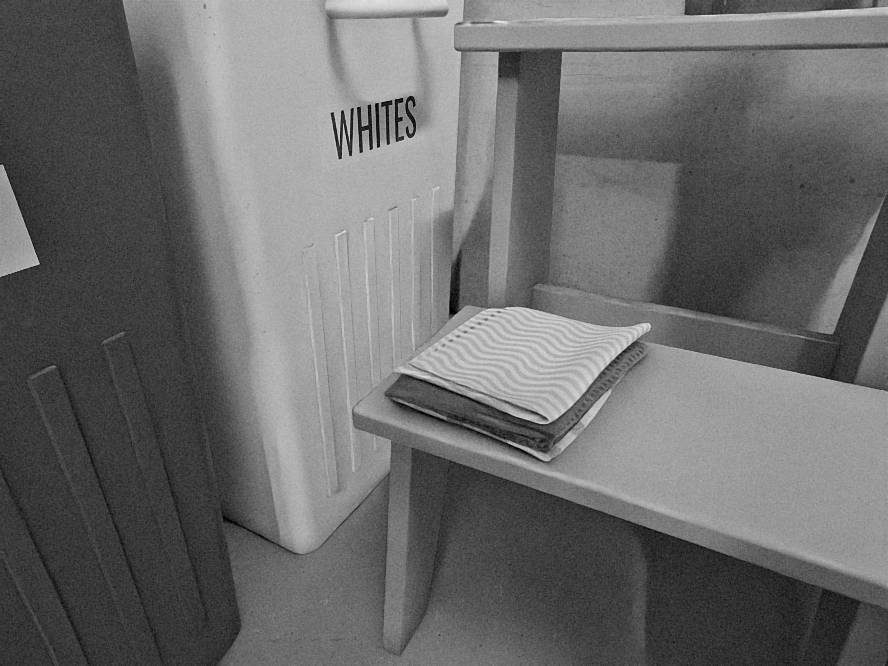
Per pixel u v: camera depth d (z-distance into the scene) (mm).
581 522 660
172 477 420
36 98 285
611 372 442
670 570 603
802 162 581
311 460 573
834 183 576
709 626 549
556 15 630
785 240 617
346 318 557
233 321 482
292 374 512
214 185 416
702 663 519
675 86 605
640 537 640
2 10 265
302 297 496
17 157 283
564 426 376
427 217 646
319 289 510
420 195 620
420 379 431
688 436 399
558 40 420
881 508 341
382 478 718
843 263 602
